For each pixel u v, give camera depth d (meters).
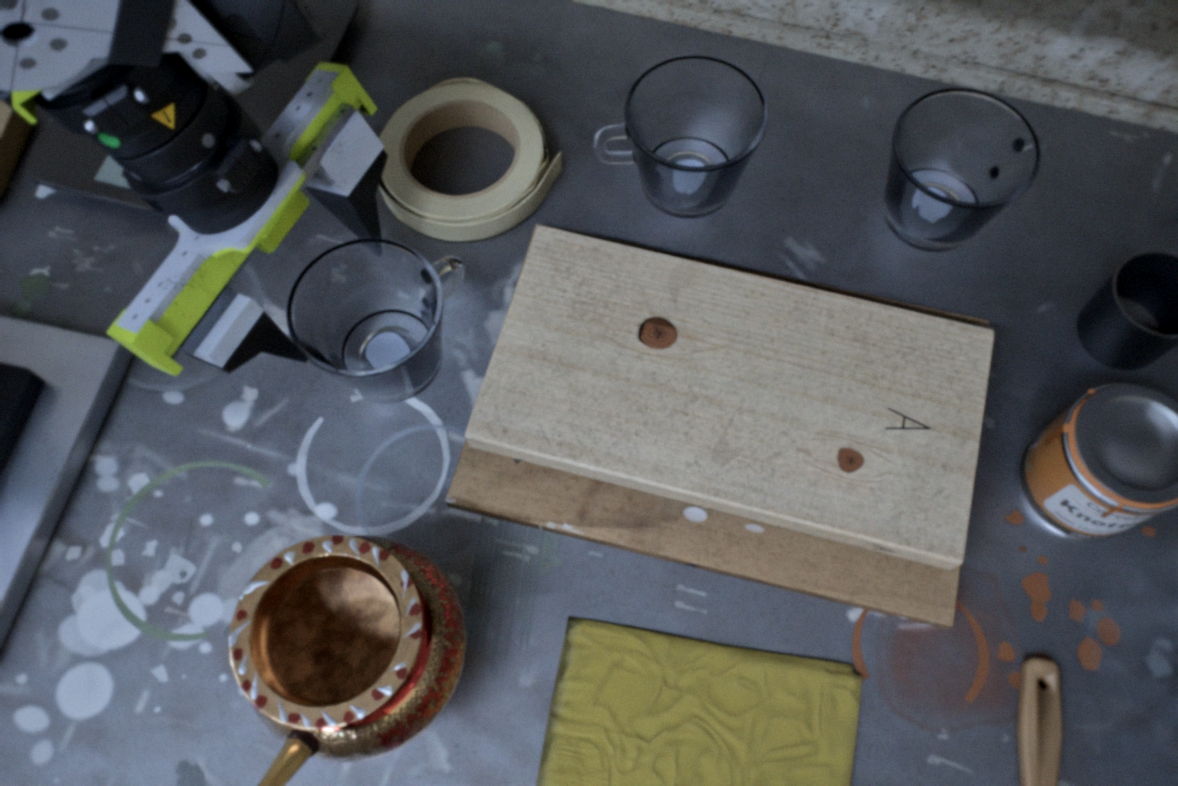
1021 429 0.601
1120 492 0.506
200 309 0.491
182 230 0.495
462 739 0.535
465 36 0.721
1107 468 0.516
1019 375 0.615
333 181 0.525
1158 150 0.679
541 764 0.529
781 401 0.551
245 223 0.480
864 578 0.555
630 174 0.674
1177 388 0.611
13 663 0.552
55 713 0.542
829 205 0.663
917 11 0.655
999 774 0.527
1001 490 0.587
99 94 0.410
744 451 0.540
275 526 0.581
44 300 0.640
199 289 0.487
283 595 0.472
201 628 0.559
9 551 0.558
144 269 0.648
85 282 0.645
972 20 0.649
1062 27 0.634
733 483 0.533
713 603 0.562
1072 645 0.552
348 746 0.470
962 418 0.547
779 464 0.537
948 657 0.550
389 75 0.708
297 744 0.461
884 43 0.688
